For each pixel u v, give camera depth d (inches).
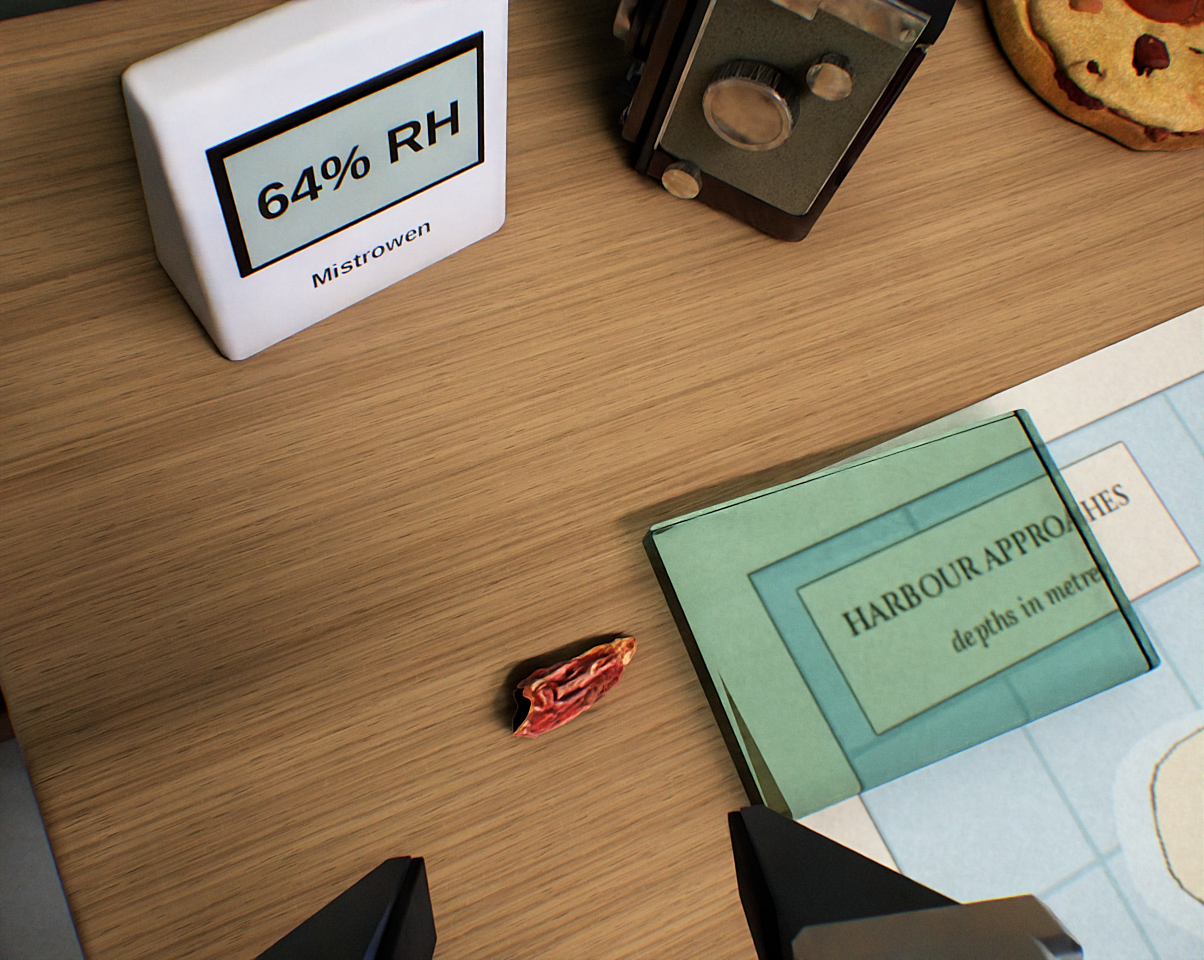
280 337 12.29
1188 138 15.46
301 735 10.94
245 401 12.06
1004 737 12.22
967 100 15.51
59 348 11.90
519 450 12.43
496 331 12.91
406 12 10.17
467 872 10.77
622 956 10.75
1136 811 12.18
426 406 12.42
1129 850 12.00
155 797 10.51
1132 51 15.13
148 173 10.41
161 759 10.64
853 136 12.11
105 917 10.08
